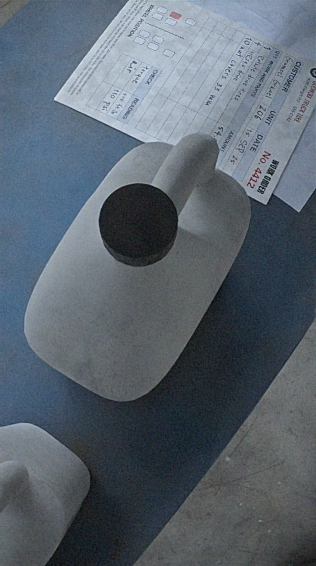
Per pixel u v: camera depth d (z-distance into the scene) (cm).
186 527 73.8
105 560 52.4
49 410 55.5
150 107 62.6
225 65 64.1
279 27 65.9
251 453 76.3
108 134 61.9
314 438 76.9
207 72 63.8
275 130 62.5
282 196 60.9
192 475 54.6
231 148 61.8
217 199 40.0
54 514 35.5
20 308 57.6
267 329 57.9
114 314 33.8
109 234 29.3
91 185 60.6
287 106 63.2
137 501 53.8
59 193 60.3
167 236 29.4
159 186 33.2
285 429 77.1
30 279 58.3
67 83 63.1
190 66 64.0
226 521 74.1
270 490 75.2
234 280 58.8
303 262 59.5
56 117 62.3
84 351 35.8
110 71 63.5
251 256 59.4
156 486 54.2
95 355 35.6
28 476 36.0
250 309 58.3
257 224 60.2
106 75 63.4
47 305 35.8
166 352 36.0
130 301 33.2
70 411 55.6
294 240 60.0
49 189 60.4
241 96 63.3
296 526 74.1
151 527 53.3
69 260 34.5
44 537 34.9
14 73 63.5
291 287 58.9
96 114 62.2
